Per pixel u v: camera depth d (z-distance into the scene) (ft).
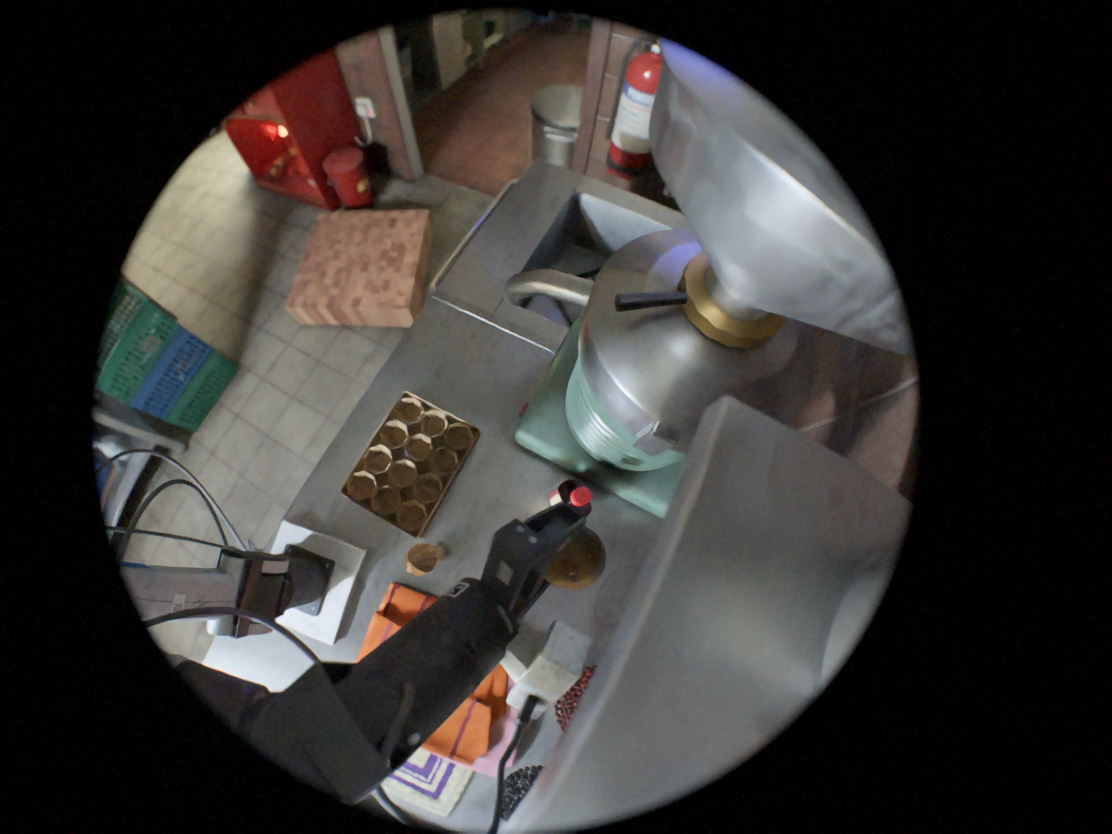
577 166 4.542
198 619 1.063
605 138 3.707
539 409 1.788
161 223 6.321
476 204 6.077
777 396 0.908
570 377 1.679
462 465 1.924
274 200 6.267
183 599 1.010
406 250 5.215
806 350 0.948
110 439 3.856
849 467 0.459
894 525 0.431
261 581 1.308
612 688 0.389
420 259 5.274
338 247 5.265
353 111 5.253
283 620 1.689
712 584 0.420
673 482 1.675
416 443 1.984
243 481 4.696
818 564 0.422
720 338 0.876
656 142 0.523
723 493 0.453
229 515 4.559
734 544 0.434
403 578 1.791
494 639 0.685
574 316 2.790
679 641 0.402
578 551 0.917
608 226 2.699
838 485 0.452
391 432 2.004
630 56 3.042
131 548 4.387
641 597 0.435
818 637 0.394
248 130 5.354
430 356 2.154
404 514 1.872
